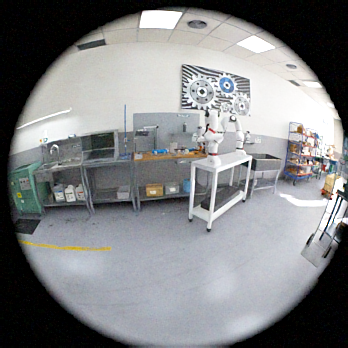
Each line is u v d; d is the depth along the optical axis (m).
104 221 2.300
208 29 1.580
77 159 2.228
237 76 2.765
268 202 2.931
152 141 2.870
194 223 2.375
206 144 3.188
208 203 2.309
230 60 2.609
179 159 2.529
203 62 2.523
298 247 1.603
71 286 1.053
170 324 0.887
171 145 2.697
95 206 2.704
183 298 1.178
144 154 2.648
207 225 2.148
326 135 4.598
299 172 3.699
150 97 2.572
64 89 1.973
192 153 2.642
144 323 0.872
